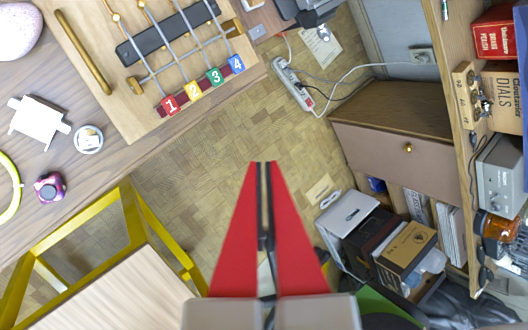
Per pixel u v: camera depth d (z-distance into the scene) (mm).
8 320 583
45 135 342
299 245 82
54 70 354
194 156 1180
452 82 687
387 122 1132
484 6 695
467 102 689
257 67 482
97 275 553
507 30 608
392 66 1378
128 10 361
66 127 362
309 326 63
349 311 65
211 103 462
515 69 665
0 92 330
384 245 1249
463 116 726
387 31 1267
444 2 600
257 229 90
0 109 334
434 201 1121
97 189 414
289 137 1355
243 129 1247
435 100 1090
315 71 1339
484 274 1042
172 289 613
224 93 468
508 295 1304
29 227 379
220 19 418
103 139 403
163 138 442
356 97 1429
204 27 411
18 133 350
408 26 1160
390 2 1153
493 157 780
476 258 1015
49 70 351
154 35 351
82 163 397
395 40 1264
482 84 754
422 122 1023
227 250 81
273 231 89
